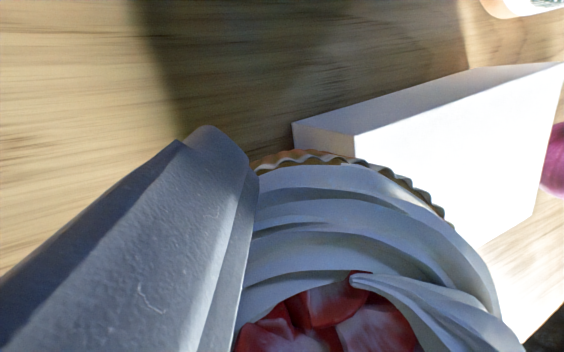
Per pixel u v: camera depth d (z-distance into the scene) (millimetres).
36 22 106
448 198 169
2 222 116
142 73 123
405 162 143
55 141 116
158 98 128
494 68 208
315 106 169
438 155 154
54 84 112
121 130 125
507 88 166
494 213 199
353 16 166
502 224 209
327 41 162
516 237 347
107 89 119
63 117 115
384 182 54
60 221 124
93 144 122
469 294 54
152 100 127
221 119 144
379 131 129
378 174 53
